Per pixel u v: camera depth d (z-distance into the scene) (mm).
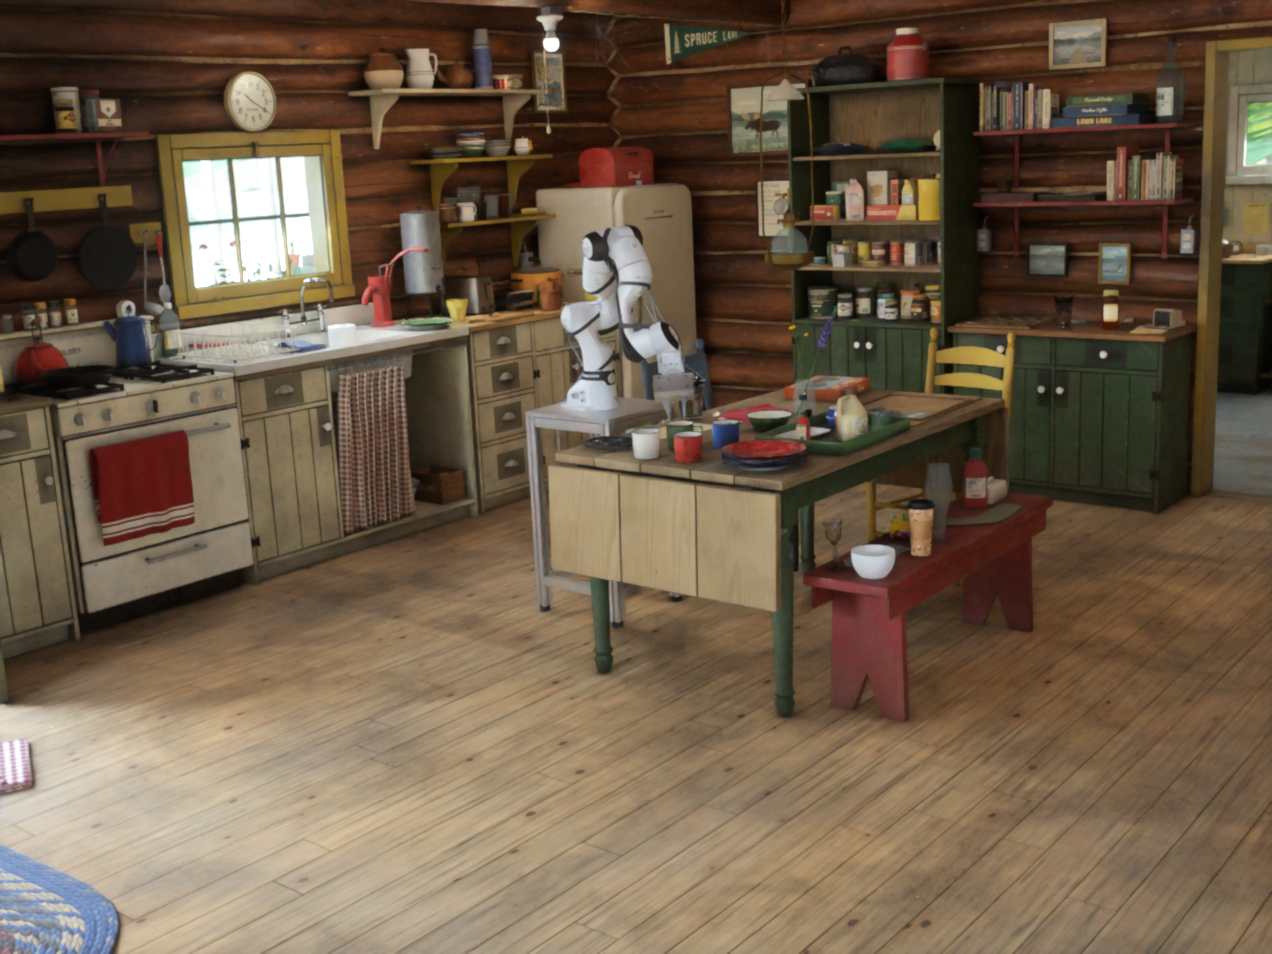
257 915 3261
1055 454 6577
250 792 3915
